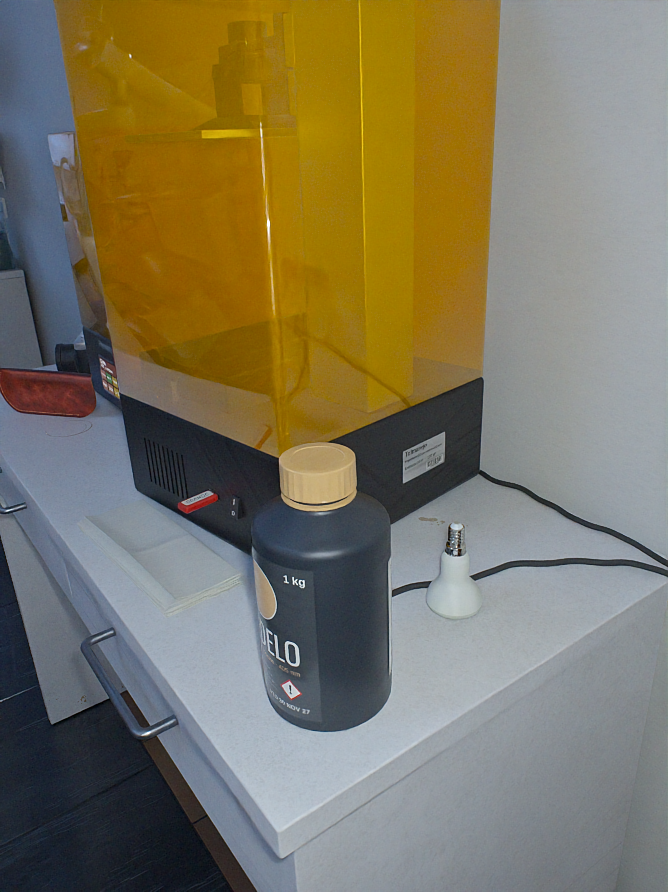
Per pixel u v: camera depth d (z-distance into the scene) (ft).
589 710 2.140
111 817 4.454
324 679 1.539
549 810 2.191
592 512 2.480
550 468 2.584
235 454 2.119
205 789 2.025
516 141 2.332
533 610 1.993
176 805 4.516
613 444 2.335
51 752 4.956
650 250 2.056
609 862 2.648
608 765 2.357
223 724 1.648
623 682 2.224
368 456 2.209
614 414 2.302
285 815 1.419
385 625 1.582
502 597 2.055
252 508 2.145
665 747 2.492
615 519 2.408
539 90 2.213
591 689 2.104
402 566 2.224
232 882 4.030
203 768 1.981
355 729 1.618
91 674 5.242
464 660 1.815
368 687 1.588
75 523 2.568
